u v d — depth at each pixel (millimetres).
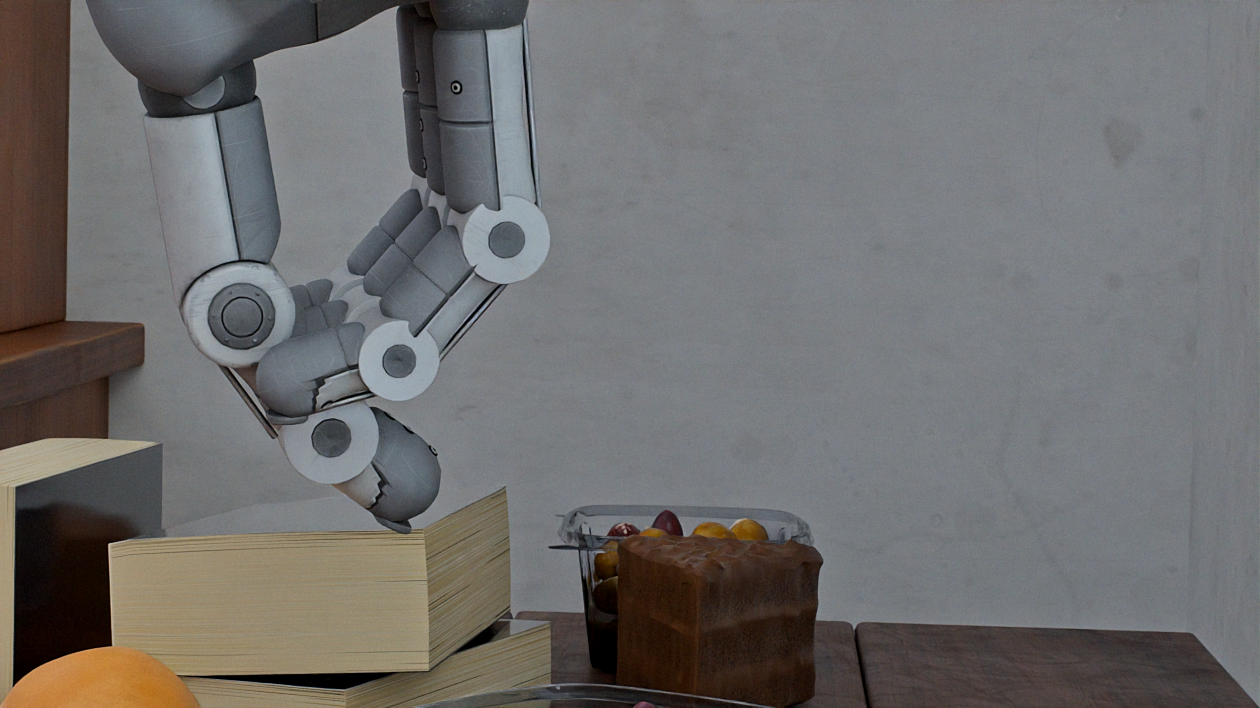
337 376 801
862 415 2150
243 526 1056
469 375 2162
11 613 1060
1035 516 2148
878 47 2134
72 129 2165
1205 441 2078
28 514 1071
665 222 2149
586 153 2149
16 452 1170
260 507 1164
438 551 1041
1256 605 1846
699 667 1198
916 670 1379
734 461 2156
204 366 2171
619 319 2154
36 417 1959
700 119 2143
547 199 2152
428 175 833
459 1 786
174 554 1029
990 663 1404
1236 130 1979
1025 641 1472
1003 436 2146
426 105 828
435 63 798
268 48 806
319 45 2153
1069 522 2147
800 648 1275
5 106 1980
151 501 1214
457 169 798
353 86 2154
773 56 2138
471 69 789
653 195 2148
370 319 809
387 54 2151
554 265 2154
